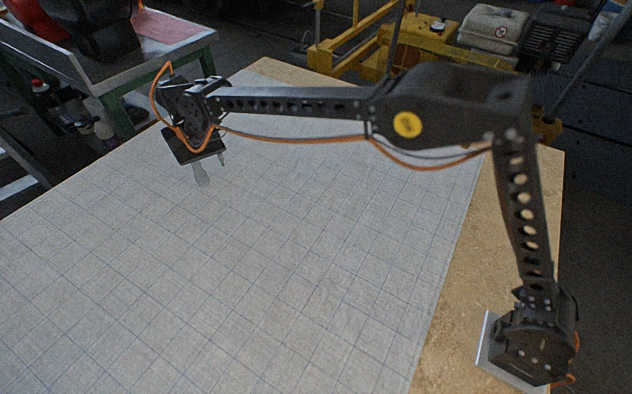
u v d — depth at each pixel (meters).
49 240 0.702
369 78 2.156
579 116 2.564
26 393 0.509
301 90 0.417
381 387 0.529
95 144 1.865
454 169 0.896
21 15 1.180
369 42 2.248
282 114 0.443
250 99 0.459
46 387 0.515
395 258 0.696
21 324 0.580
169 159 0.890
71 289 0.628
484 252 0.714
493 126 0.266
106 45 1.181
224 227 0.739
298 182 0.844
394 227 0.753
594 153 2.249
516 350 0.478
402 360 0.558
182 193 0.806
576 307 0.456
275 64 1.293
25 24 1.227
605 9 3.680
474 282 0.664
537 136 0.306
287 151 0.928
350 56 2.089
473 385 0.536
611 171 2.125
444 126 0.291
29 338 0.565
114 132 1.749
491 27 1.638
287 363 0.549
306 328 0.590
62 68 1.105
